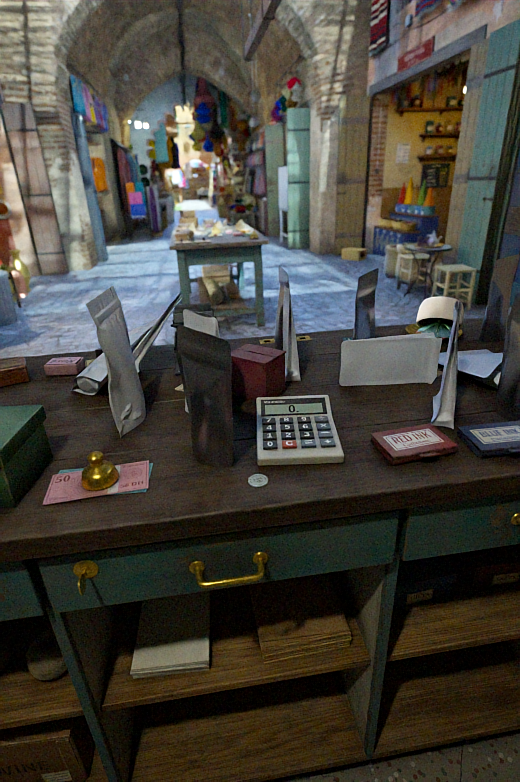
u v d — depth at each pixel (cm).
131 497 59.3
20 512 57.5
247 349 85.1
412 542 65.3
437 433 67.8
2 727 76.5
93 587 60.0
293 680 108.5
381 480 60.5
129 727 96.6
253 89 1181.1
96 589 60.2
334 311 449.1
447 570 92.3
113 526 54.5
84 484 60.5
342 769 101.5
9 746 83.9
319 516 58.6
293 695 105.3
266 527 60.2
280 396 85.2
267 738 97.4
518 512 65.9
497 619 89.9
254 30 426.7
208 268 490.2
